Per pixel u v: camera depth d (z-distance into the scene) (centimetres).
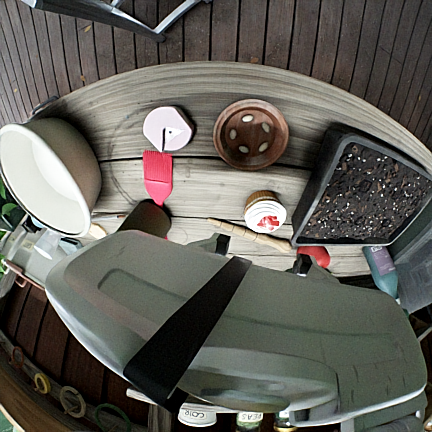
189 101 14.9
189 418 19.7
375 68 36.0
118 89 13.0
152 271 6.9
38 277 33.5
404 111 46.5
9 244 31.9
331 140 14.4
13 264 26.2
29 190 18.9
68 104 12.8
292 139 17.4
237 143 18.3
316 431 19.3
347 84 53.3
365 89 50.6
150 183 23.2
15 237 34.4
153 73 12.1
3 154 9.7
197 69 12.0
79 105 13.4
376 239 25.3
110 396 28.9
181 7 27.0
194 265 7.8
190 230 33.5
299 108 14.2
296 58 50.9
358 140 11.2
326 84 11.2
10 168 12.7
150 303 5.5
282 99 13.8
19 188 16.4
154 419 22.4
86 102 13.4
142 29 28.3
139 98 14.3
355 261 41.8
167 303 5.7
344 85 54.5
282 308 5.8
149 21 35.8
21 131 7.6
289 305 5.9
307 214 20.1
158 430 19.8
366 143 11.1
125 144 19.0
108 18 13.6
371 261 30.9
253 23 38.6
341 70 47.8
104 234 35.8
